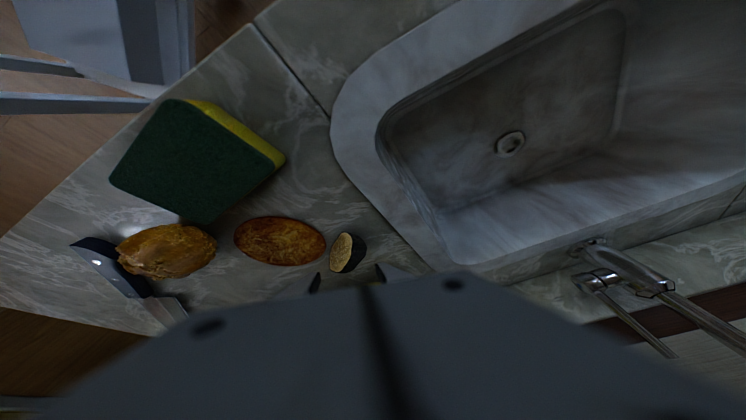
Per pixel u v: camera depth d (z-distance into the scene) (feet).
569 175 1.025
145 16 1.381
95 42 1.307
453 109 0.847
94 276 0.723
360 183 0.559
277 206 0.597
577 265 1.031
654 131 0.859
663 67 0.712
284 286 0.894
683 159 0.800
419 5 0.339
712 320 0.567
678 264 0.842
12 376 1.736
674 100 0.746
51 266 0.666
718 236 0.848
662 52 0.690
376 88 0.408
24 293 0.748
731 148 0.697
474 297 0.166
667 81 0.728
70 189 0.493
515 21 0.357
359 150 0.494
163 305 0.854
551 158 1.063
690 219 0.871
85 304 0.837
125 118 2.410
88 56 1.349
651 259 0.902
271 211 0.607
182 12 1.485
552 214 0.917
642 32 0.697
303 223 0.640
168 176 0.403
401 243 0.773
